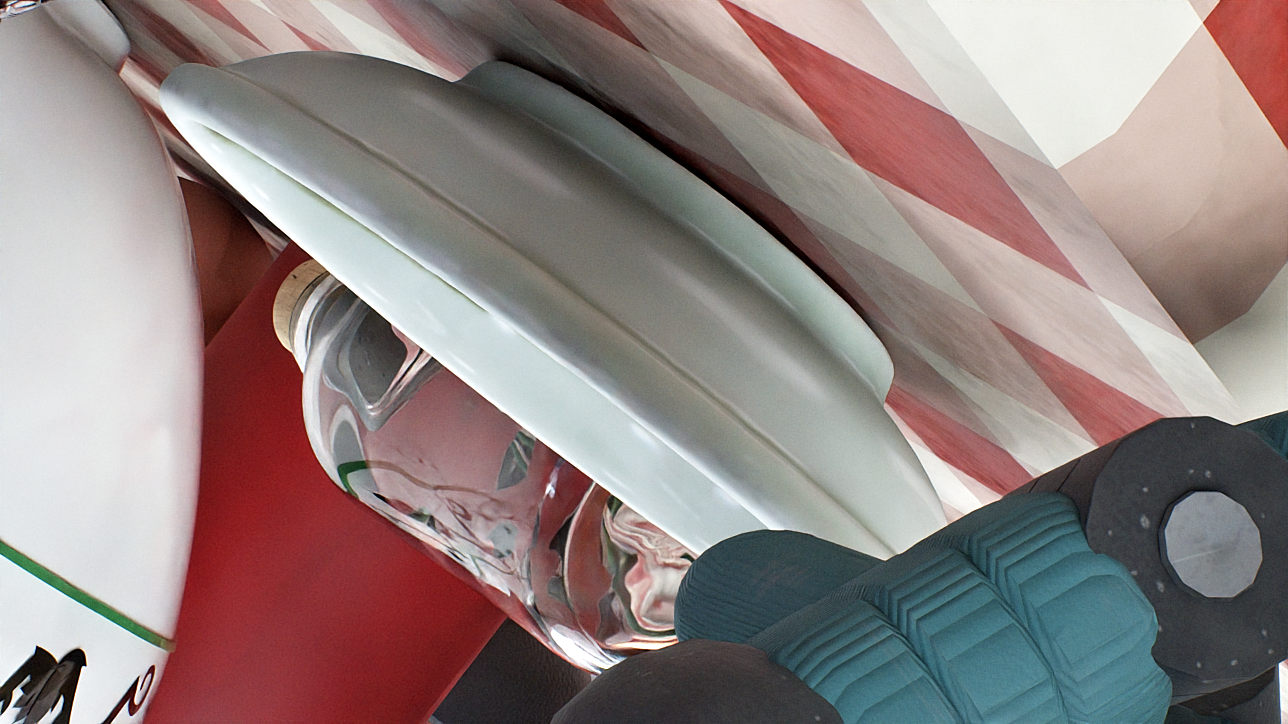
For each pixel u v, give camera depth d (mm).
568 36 304
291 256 663
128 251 514
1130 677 210
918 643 206
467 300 379
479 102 317
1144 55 226
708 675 201
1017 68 220
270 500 637
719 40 263
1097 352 271
